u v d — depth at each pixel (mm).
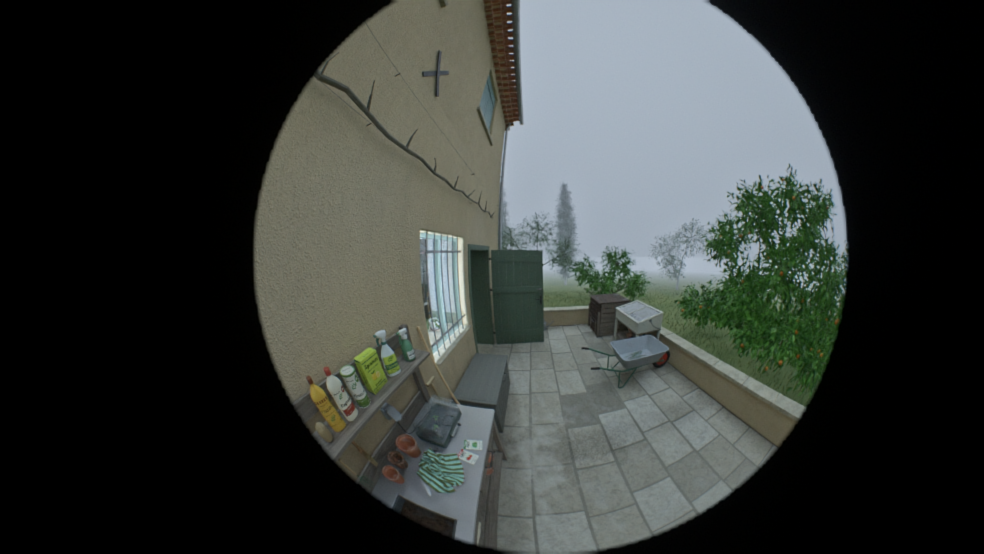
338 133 245
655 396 1720
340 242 428
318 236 283
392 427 408
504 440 1203
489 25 1047
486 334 3501
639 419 1388
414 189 1050
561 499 466
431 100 917
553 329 4466
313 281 248
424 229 1257
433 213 1387
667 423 1171
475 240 2678
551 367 2785
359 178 497
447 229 1700
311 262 243
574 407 1795
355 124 328
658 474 514
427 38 387
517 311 3636
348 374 268
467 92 1524
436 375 1176
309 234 227
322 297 293
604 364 2777
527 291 3660
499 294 3545
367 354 444
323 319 274
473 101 1794
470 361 2072
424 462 318
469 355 2076
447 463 391
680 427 1022
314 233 257
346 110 219
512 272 3598
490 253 3684
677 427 1044
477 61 1417
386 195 751
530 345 3597
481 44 1256
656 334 2968
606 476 687
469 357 2063
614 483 577
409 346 777
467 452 525
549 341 3799
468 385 1508
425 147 1073
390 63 288
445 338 1674
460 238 2189
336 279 396
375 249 697
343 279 443
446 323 1642
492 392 1463
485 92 2289
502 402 1581
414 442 413
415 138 907
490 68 1997
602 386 2184
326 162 242
